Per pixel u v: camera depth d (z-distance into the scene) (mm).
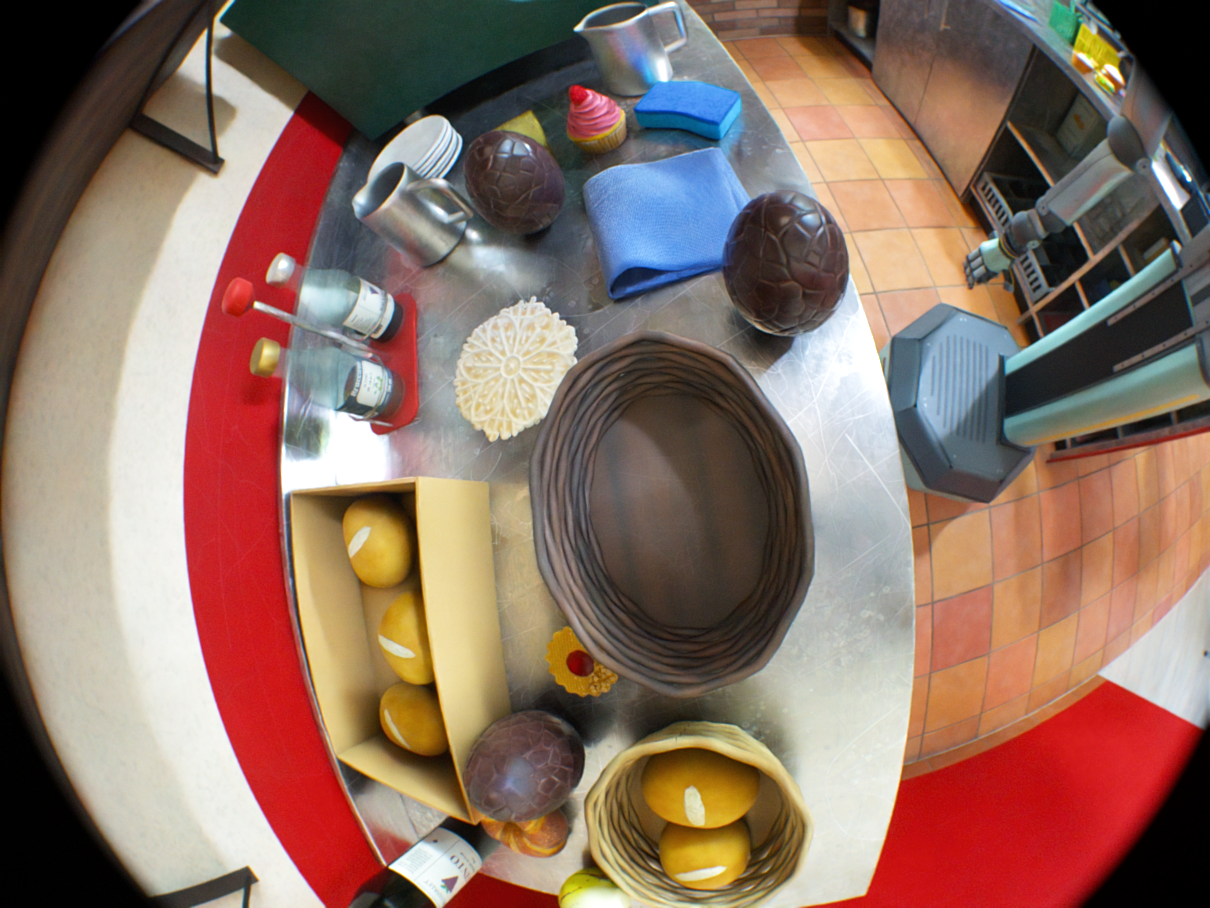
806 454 274
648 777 233
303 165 365
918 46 632
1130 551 581
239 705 224
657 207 309
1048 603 743
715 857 196
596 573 292
